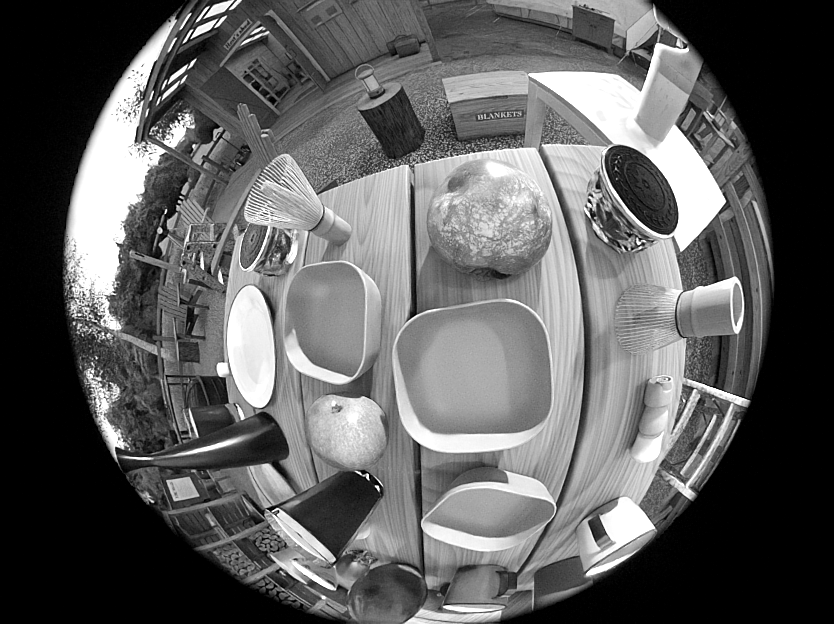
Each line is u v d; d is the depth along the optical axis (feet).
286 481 0.497
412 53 5.854
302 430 0.600
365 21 4.656
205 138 76.478
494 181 0.365
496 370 0.447
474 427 0.387
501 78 2.537
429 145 3.876
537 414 0.315
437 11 11.085
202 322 6.738
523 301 0.484
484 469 0.345
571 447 0.322
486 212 0.367
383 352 0.572
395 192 0.695
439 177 0.654
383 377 0.553
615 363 0.345
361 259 0.672
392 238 0.651
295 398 0.643
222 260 2.826
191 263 2.935
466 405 0.443
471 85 2.686
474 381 0.457
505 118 2.924
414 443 0.486
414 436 0.348
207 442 0.296
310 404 0.612
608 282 0.405
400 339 0.419
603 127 0.622
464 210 0.386
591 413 0.333
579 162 0.497
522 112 2.703
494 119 2.991
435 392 0.472
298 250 0.805
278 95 11.696
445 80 2.949
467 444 0.329
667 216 0.218
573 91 0.723
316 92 8.245
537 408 0.329
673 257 0.306
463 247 0.416
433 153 3.781
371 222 0.696
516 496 0.307
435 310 0.400
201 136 70.737
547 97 0.879
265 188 0.394
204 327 6.487
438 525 0.280
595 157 0.476
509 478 0.296
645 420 0.207
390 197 0.696
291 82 12.854
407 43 5.302
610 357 0.357
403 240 0.636
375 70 6.407
